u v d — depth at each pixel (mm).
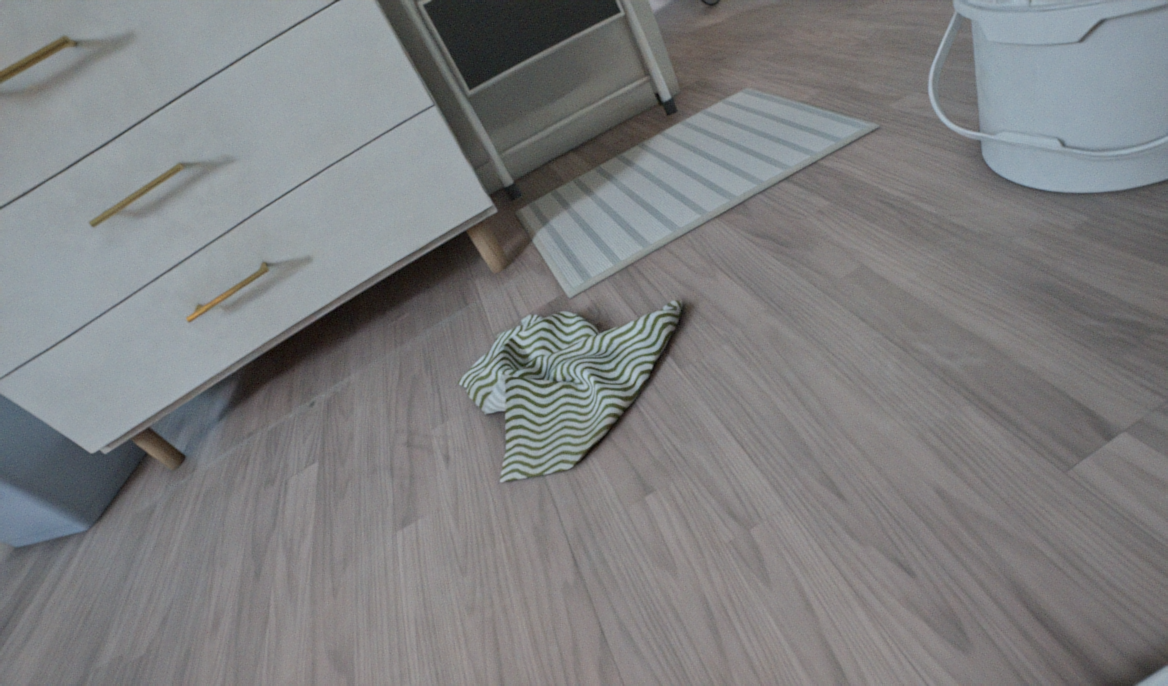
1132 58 488
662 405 637
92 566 880
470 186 884
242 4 658
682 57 1569
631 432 626
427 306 1046
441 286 1083
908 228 681
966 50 963
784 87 1141
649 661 438
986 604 367
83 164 686
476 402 759
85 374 823
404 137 813
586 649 466
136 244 758
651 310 769
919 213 693
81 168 687
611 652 456
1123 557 350
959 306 564
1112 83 509
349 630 575
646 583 490
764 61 1299
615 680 437
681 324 723
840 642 391
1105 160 534
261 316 877
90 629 754
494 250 1003
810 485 494
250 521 788
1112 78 506
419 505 674
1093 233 555
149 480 1022
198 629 665
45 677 715
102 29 624
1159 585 331
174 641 665
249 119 729
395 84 770
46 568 941
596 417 649
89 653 715
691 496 537
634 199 1010
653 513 540
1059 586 355
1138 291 485
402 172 838
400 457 756
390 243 889
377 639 553
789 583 440
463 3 1025
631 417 642
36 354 784
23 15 596
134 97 669
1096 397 435
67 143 669
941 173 733
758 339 650
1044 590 357
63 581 883
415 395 849
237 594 684
